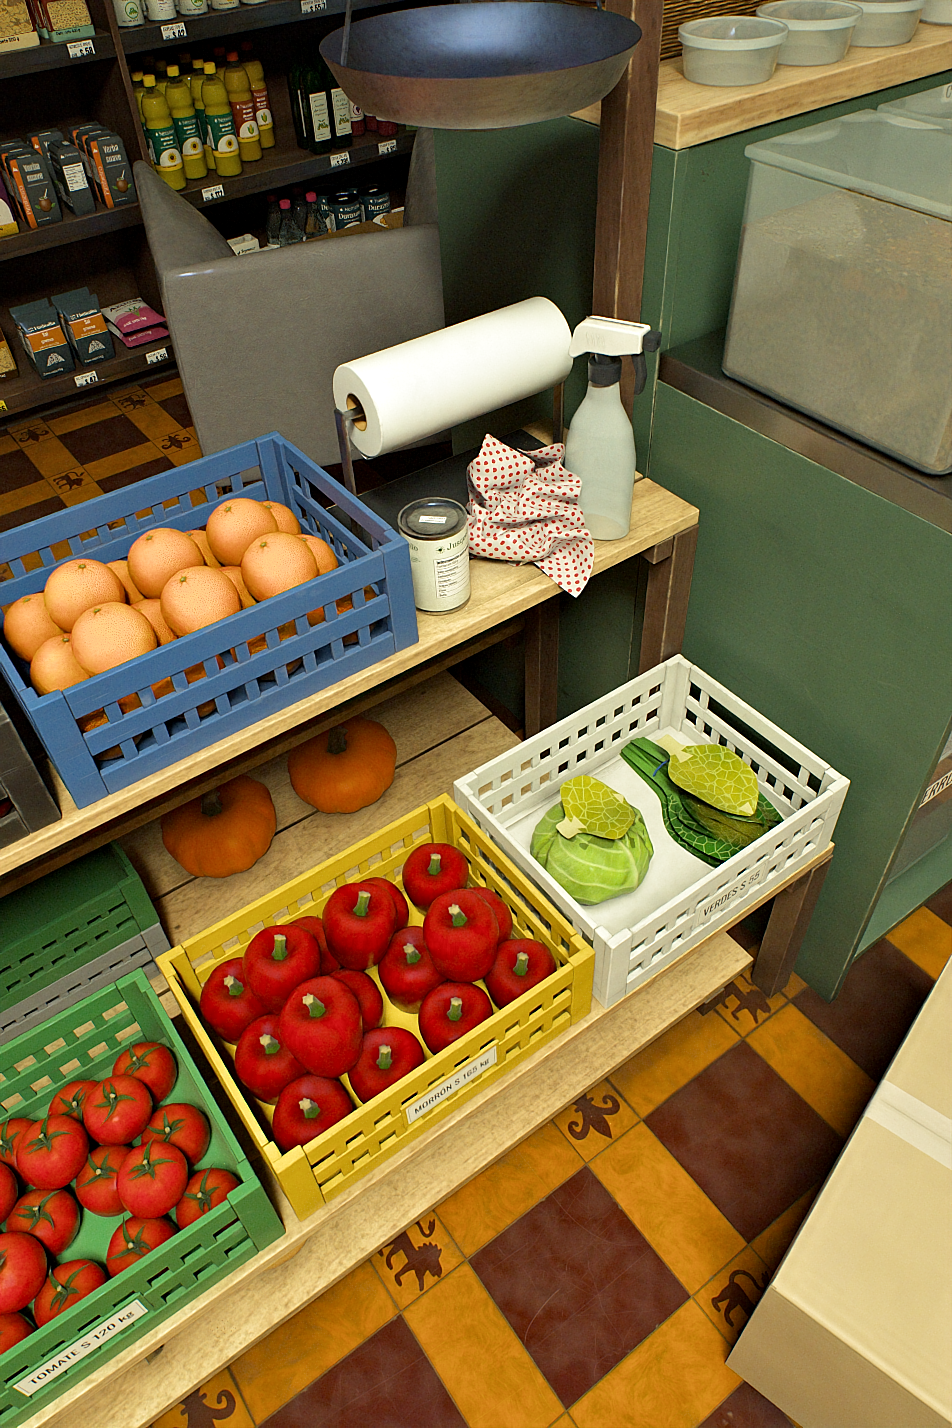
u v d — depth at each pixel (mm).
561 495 1116
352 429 1099
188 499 1108
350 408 1086
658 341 999
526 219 1273
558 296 1289
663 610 1296
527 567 1145
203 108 2721
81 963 1403
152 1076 1044
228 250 1980
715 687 1312
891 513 1013
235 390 1901
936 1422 894
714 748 1315
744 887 1174
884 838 1238
